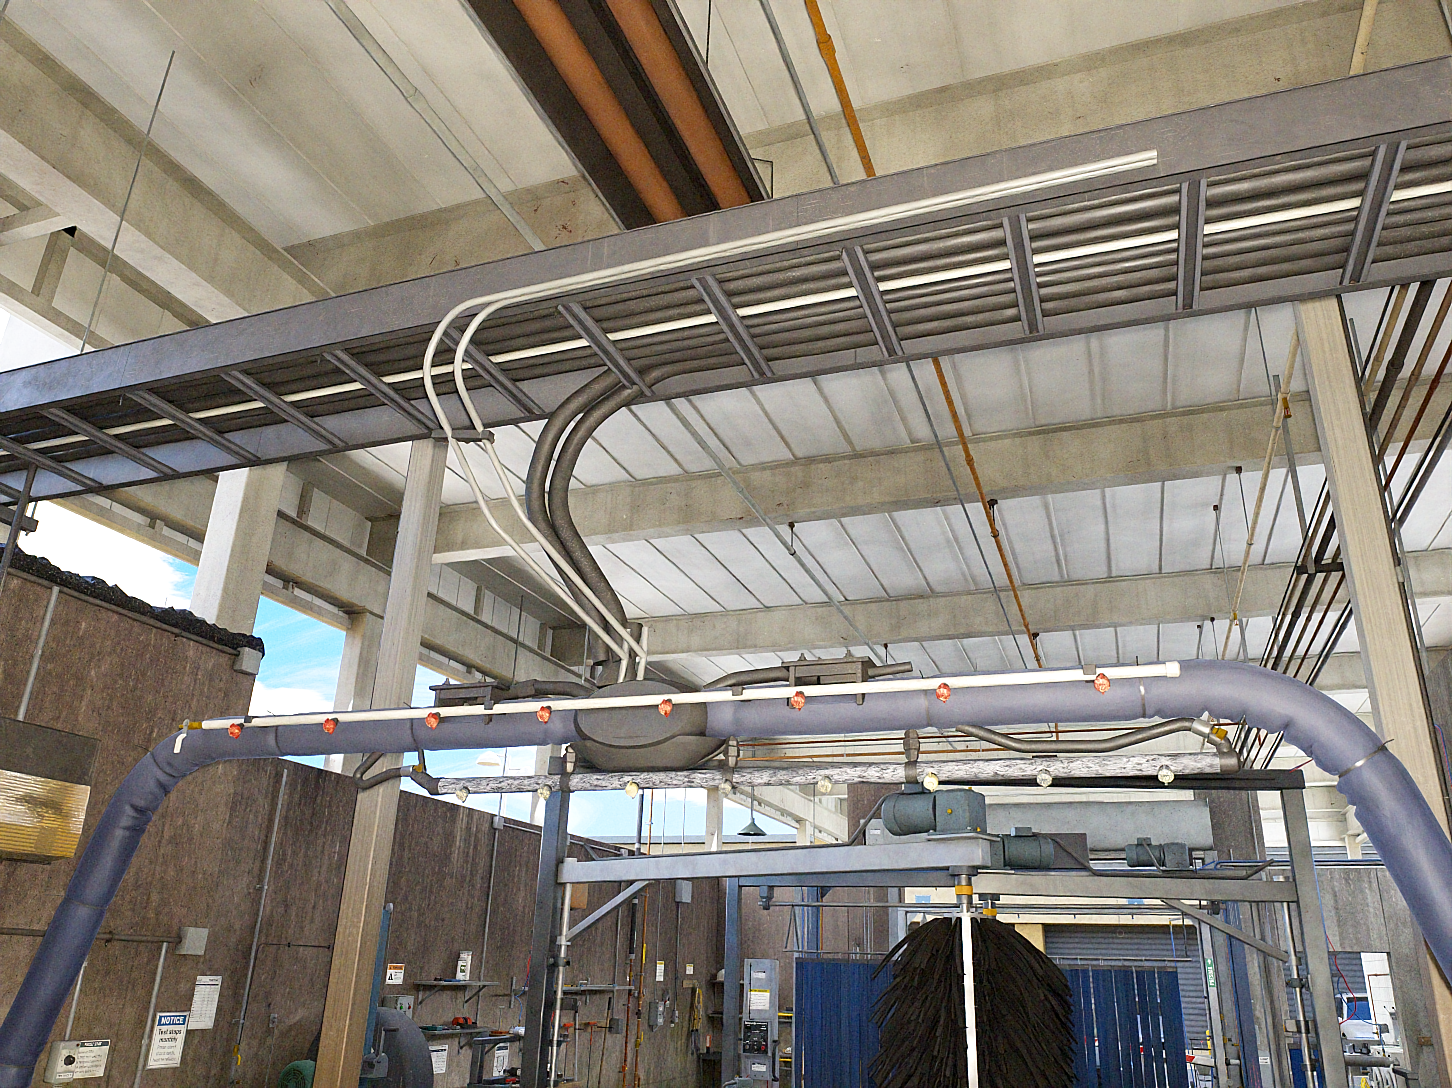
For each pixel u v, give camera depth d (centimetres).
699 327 233.6
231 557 463.7
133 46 415.1
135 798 276.2
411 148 464.6
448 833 879.1
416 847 837.8
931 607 986.8
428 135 457.0
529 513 248.6
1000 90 420.3
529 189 483.3
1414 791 178.4
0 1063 259.9
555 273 220.9
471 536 818.9
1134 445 662.2
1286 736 190.6
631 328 237.9
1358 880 1180.4
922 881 730.5
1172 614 909.4
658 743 226.3
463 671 952.7
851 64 414.2
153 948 400.5
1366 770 181.0
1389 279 203.6
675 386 256.8
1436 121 166.3
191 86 434.0
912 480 706.4
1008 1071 362.5
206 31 407.5
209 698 438.2
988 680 203.4
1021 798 2051.2
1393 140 170.0
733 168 329.3
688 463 747.9
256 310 461.2
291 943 703.5
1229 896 528.9
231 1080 638.2
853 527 845.9
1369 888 1174.0
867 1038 694.8
